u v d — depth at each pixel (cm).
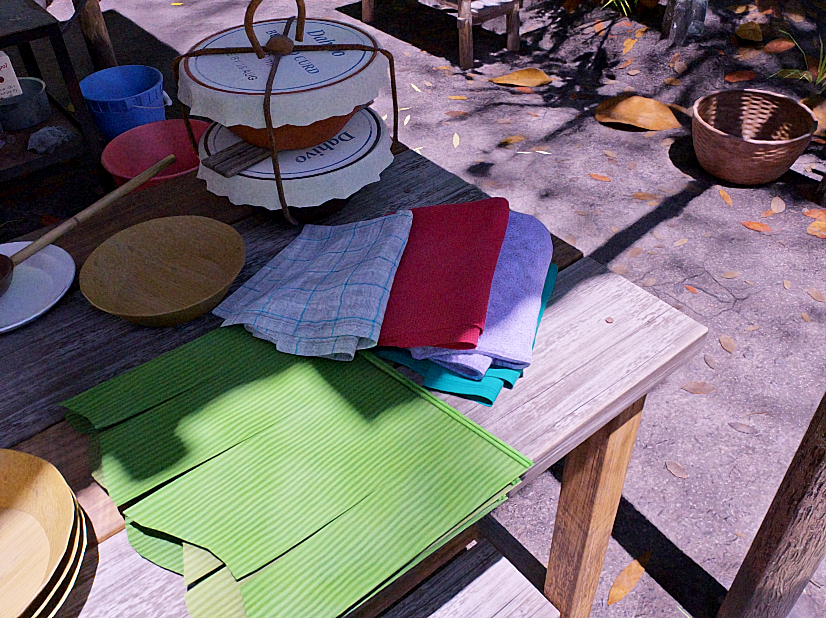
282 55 67.0
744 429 145.7
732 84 244.5
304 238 71.4
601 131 237.5
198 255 69.5
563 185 214.3
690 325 61.2
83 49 301.1
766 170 204.4
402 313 57.5
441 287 58.1
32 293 66.1
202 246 69.3
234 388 55.1
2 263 66.4
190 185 79.9
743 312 171.4
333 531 45.7
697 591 120.6
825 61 237.1
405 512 46.7
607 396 55.7
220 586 43.3
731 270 183.0
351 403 54.4
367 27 310.1
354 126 73.3
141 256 68.5
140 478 48.3
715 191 209.6
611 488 73.2
